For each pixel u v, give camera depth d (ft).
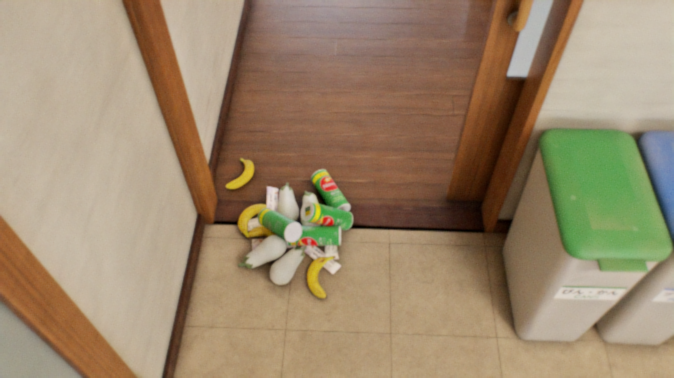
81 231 3.748
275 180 7.108
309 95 7.981
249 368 5.722
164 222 5.411
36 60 3.160
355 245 6.554
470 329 5.954
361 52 8.506
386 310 6.082
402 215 6.794
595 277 4.667
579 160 4.806
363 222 6.738
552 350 5.819
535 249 5.232
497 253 6.485
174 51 5.104
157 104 5.123
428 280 6.289
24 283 2.726
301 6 9.162
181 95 5.348
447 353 5.804
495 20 4.807
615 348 5.828
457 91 8.015
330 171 7.189
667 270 4.613
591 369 5.703
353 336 5.914
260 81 8.149
